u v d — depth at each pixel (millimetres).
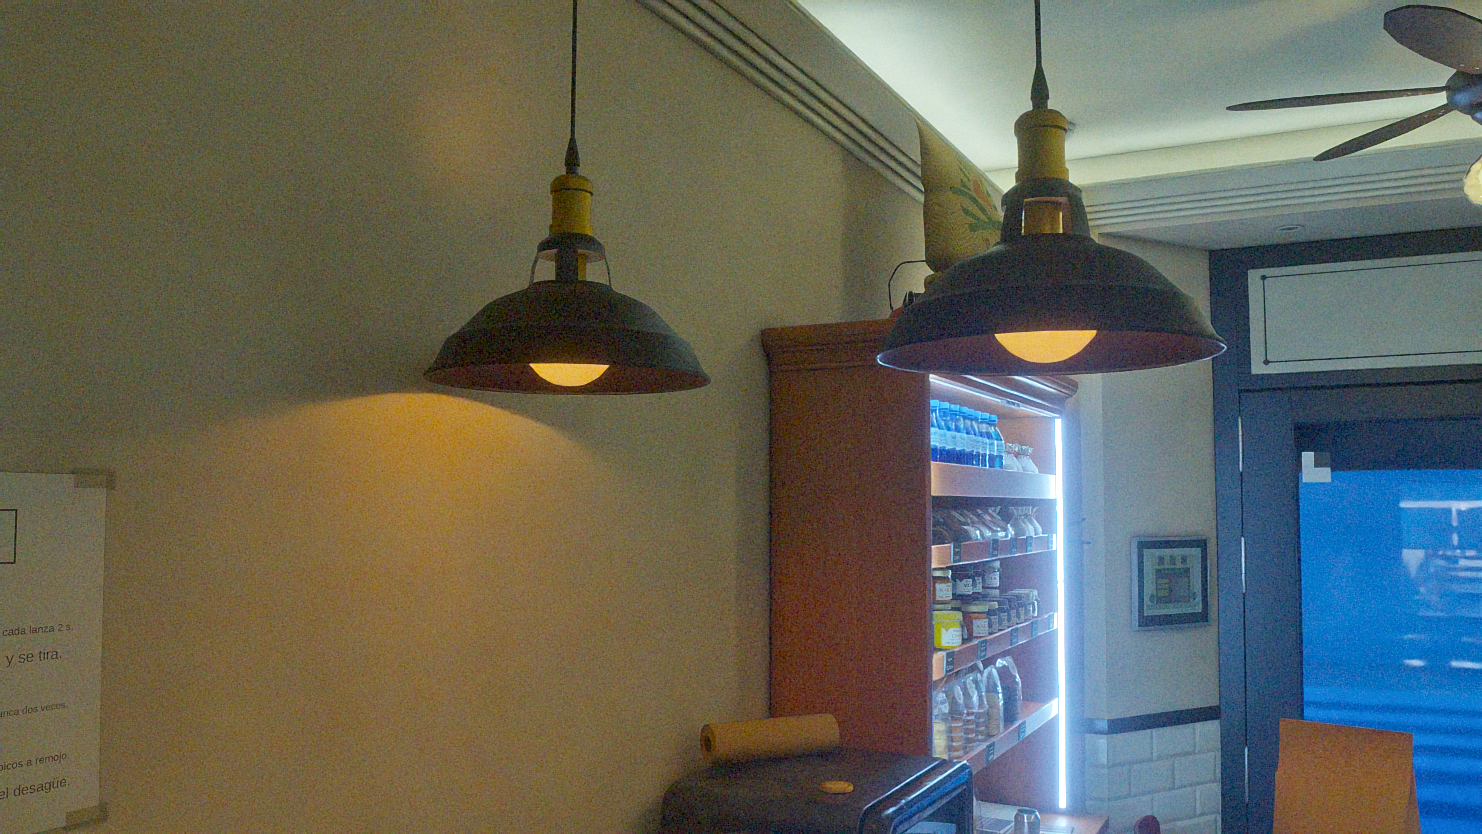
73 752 1071
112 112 1129
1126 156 3584
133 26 1150
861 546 2310
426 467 1516
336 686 1367
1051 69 2901
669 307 2081
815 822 1766
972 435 2701
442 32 1565
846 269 2835
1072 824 3169
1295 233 3598
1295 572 3667
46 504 1057
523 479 1696
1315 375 3672
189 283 1205
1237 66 2861
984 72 2926
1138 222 3556
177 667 1178
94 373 1106
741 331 2328
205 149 1225
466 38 1609
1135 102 3132
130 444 1139
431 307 1533
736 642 2269
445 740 1531
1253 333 3759
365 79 1436
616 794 1883
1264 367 3737
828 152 2757
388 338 1462
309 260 1350
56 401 1071
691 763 2101
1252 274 3771
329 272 1377
